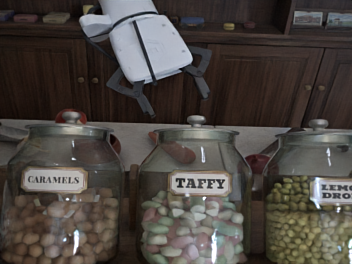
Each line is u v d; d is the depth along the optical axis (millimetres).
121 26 574
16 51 1906
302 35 1927
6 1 2031
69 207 501
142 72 571
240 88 2043
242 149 914
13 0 2029
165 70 572
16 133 916
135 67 572
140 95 589
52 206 490
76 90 2038
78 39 1870
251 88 2044
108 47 1896
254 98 2080
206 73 1987
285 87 2043
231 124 2178
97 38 628
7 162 820
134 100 2077
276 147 841
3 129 913
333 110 2132
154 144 917
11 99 2063
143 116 2138
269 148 838
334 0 2052
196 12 2079
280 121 2171
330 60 1953
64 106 2093
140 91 584
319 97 2080
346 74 2003
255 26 2068
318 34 1962
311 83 2029
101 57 1930
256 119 2160
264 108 2118
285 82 2026
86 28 569
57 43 1881
